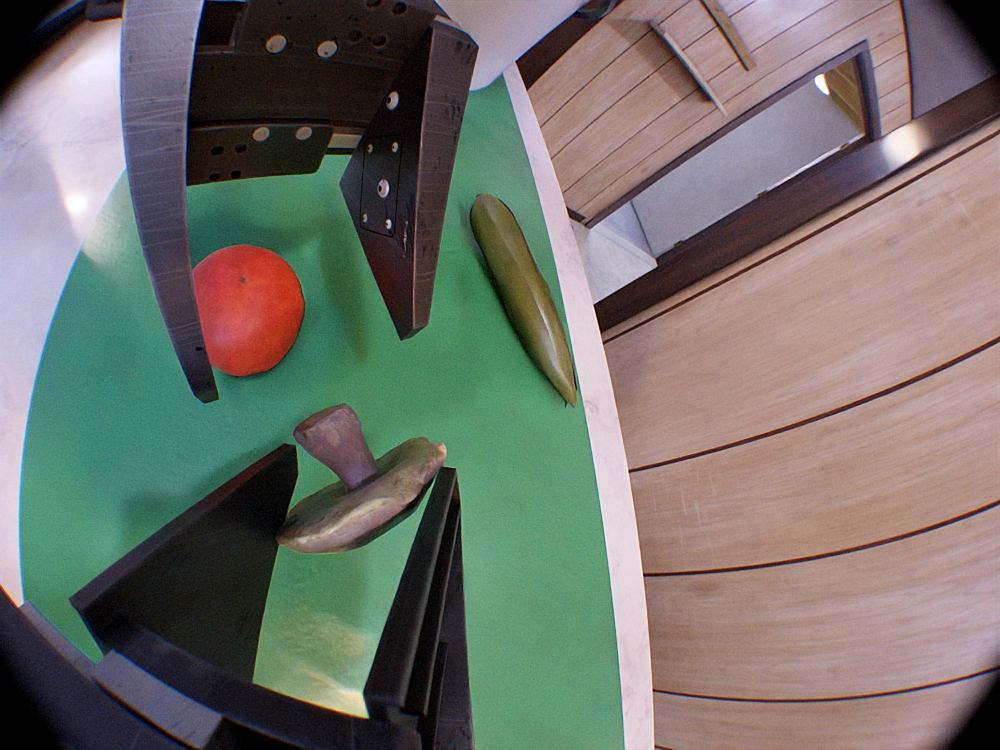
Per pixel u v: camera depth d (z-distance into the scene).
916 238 0.246
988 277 0.164
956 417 0.204
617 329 0.631
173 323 0.061
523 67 1.044
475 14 0.266
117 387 0.108
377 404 0.193
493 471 0.225
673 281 0.537
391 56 0.081
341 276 0.204
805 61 0.951
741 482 0.431
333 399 0.178
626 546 0.278
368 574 0.157
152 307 0.127
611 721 0.201
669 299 0.553
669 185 2.702
